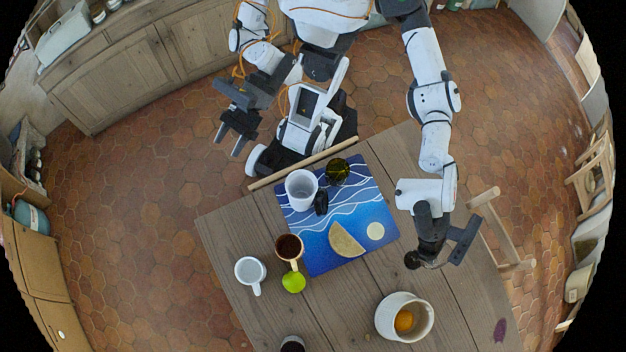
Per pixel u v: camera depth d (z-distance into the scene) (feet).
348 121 5.737
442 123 1.964
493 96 6.878
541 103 6.971
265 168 5.221
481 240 2.957
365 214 3.076
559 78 7.667
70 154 5.971
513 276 4.993
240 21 2.696
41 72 3.456
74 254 4.980
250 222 3.034
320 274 2.842
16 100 4.144
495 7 8.864
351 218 3.058
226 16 5.373
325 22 2.347
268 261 2.883
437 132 1.934
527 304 4.657
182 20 4.880
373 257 2.909
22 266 2.814
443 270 2.839
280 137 3.958
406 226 3.035
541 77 7.478
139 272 5.011
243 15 2.643
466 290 2.732
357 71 6.958
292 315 2.671
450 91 1.928
